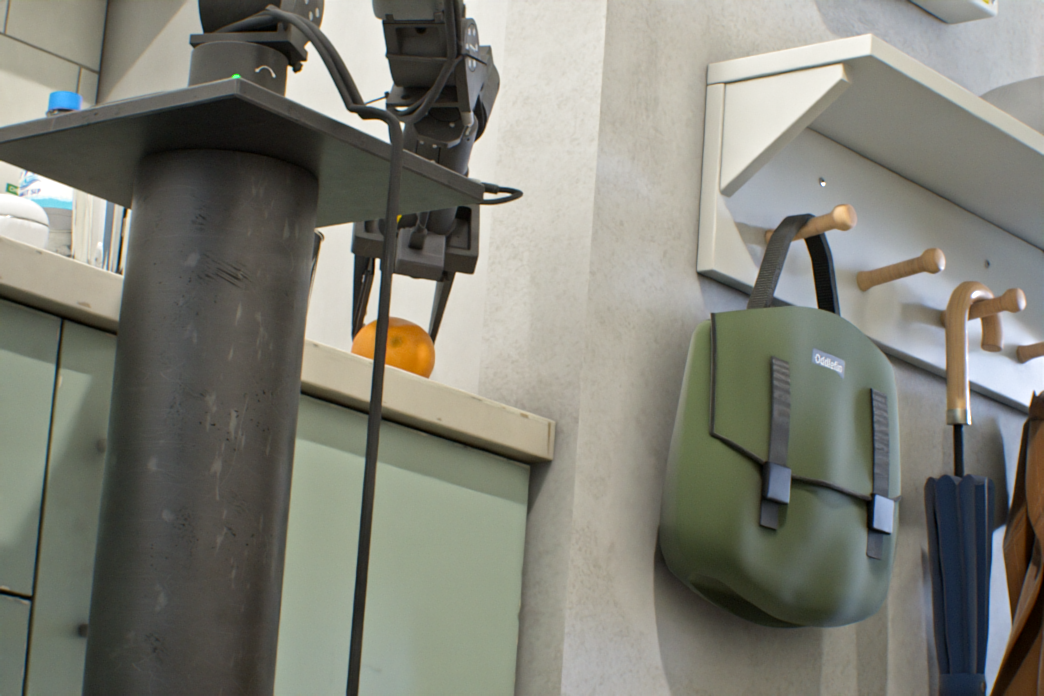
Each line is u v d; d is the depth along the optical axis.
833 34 2.648
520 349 2.343
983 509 2.616
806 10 2.615
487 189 2.237
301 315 1.707
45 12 2.720
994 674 2.771
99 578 1.653
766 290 2.415
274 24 1.760
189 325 1.661
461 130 2.183
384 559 2.150
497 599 2.250
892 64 2.395
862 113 2.516
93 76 2.763
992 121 2.523
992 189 2.706
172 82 2.700
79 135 1.679
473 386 2.367
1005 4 2.921
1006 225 2.818
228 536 1.639
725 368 2.328
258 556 1.651
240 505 1.647
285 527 1.684
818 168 2.569
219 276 1.669
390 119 1.651
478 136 2.252
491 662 2.237
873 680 2.596
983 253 2.793
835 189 2.589
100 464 1.932
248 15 1.760
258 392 1.666
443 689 2.189
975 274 2.777
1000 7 2.911
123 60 2.755
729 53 2.507
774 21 2.570
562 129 2.370
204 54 1.735
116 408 1.677
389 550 2.156
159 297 1.672
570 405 2.296
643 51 2.405
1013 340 2.825
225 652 1.626
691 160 2.445
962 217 2.767
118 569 1.639
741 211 2.465
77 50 2.749
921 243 2.700
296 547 2.076
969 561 2.608
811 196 2.555
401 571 2.164
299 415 2.092
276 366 1.678
